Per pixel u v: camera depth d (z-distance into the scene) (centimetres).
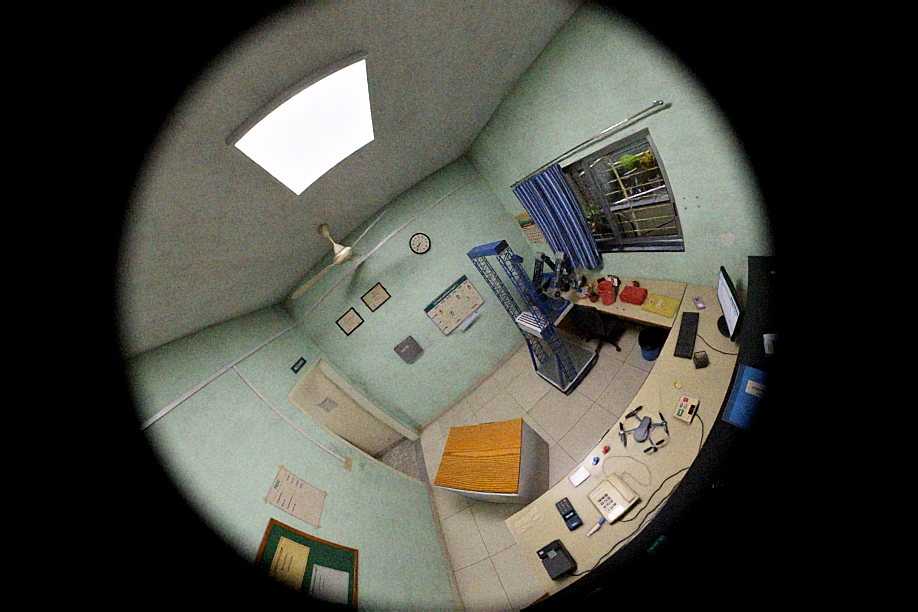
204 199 37.1
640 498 38.2
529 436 130.1
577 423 150.9
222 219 52.3
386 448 281.7
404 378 273.5
